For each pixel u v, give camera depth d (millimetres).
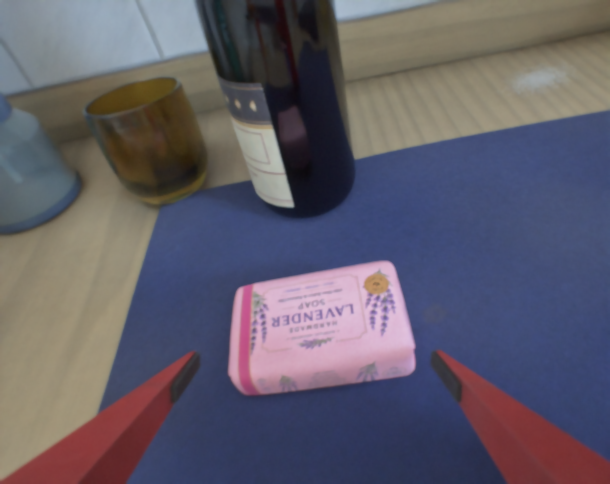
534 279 231
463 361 206
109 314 275
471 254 252
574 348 200
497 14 410
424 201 292
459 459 176
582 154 297
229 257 287
